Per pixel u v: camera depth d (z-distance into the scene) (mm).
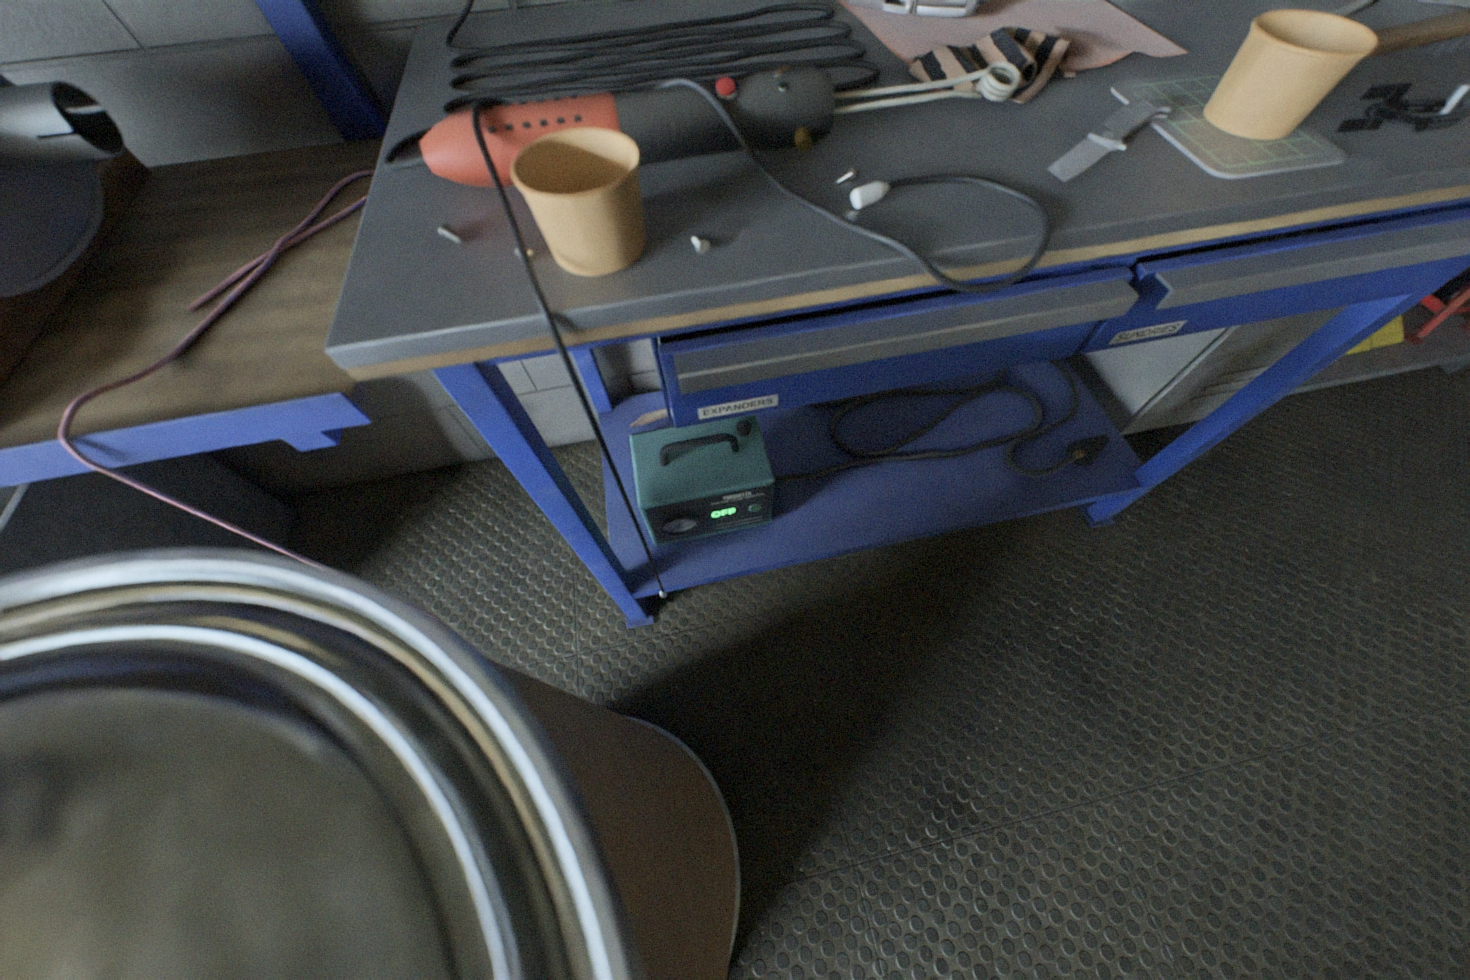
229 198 621
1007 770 988
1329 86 408
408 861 197
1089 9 601
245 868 197
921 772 989
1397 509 1249
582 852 195
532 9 642
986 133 466
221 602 264
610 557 853
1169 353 1097
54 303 522
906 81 521
